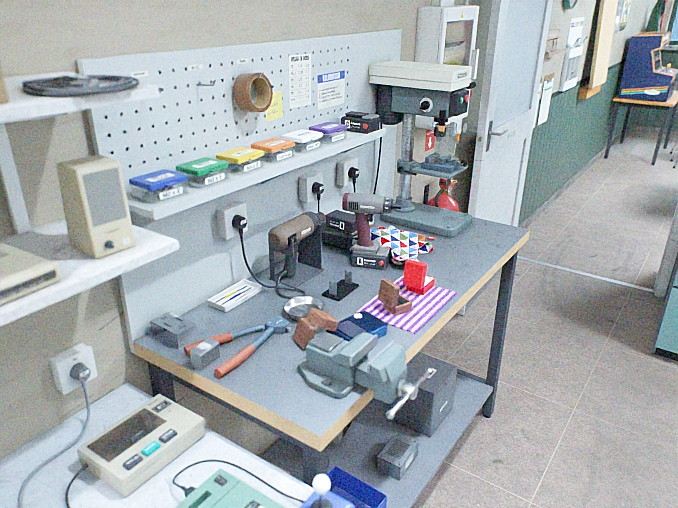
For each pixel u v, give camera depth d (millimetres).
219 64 1417
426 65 1944
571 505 2024
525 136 3381
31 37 1062
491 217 3228
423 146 2546
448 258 1853
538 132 4021
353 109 1963
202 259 1536
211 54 1389
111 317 1364
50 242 1087
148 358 1392
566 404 2511
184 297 1515
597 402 2526
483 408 2414
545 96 3919
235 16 1453
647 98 5784
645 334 3028
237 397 1231
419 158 2542
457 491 2071
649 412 2472
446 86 1841
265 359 1340
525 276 3625
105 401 1384
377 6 1970
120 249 1048
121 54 1218
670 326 2729
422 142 2527
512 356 2832
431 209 2180
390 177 2311
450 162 2023
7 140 1057
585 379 2673
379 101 2037
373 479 1899
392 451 2009
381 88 2011
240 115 1520
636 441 2313
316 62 1732
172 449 1199
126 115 1237
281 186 1739
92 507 1106
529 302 3323
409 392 1163
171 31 1306
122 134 1240
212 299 1574
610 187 5272
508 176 3326
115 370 1415
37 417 1269
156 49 1285
